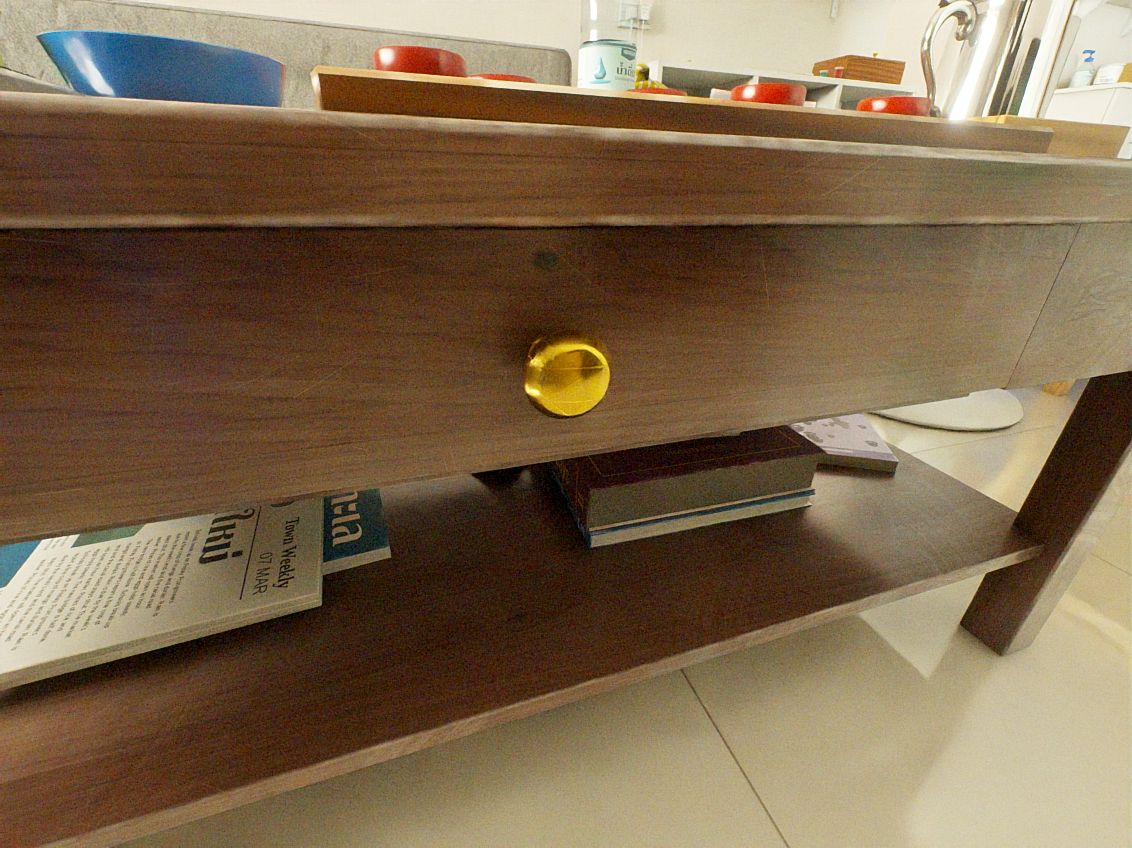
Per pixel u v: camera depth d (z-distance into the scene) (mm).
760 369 240
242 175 114
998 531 465
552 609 368
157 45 338
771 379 245
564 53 1623
